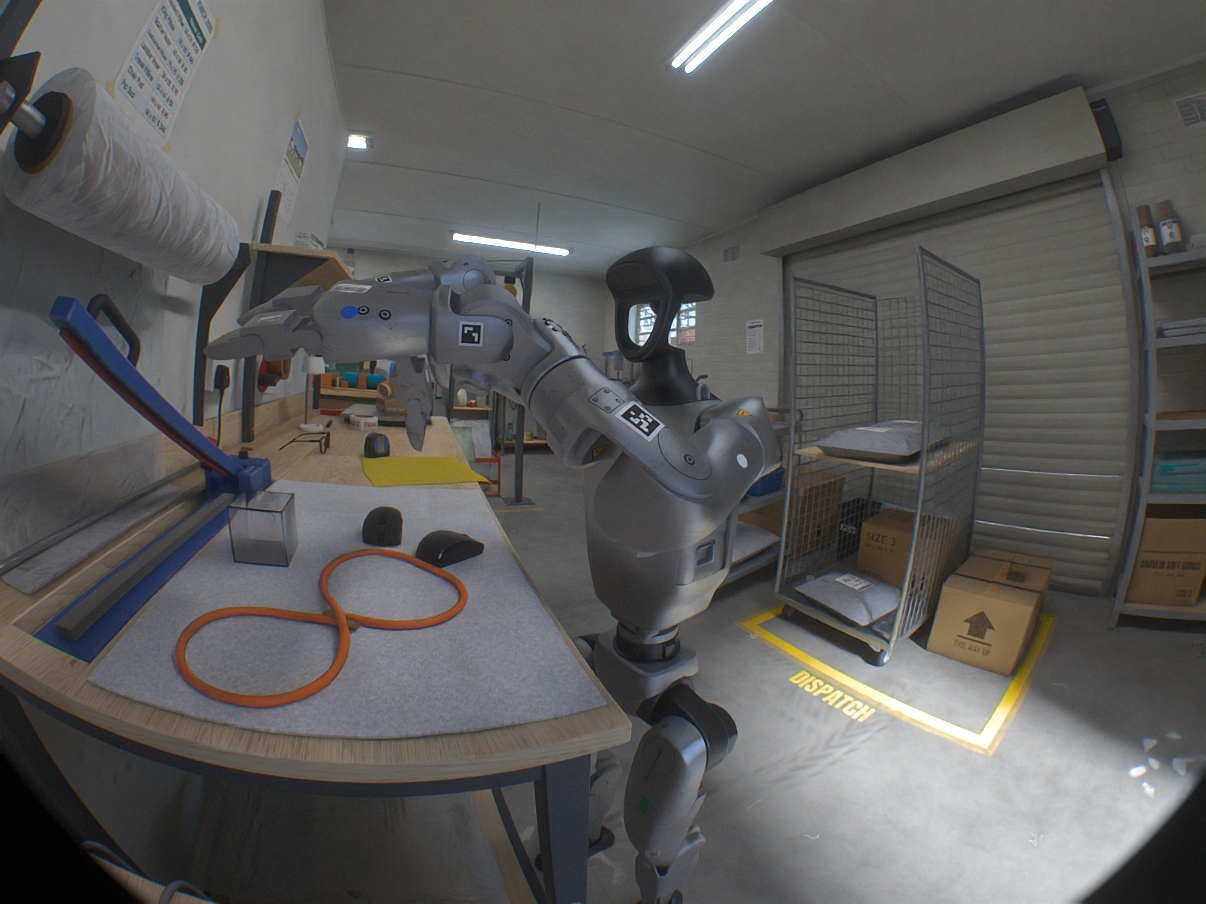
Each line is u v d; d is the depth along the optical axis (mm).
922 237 2237
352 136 2353
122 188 242
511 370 301
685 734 351
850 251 2762
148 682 110
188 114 508
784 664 1216
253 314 257
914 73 1568
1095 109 1035
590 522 515
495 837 390
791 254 3299
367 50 1626
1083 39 882
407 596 379
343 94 1946
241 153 788
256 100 791
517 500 3303
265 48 742
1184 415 640
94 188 200
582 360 296
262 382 961
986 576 1072
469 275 431
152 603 193
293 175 1217
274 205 980
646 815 297
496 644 321
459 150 2720
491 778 192
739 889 318
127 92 313
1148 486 693
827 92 1879
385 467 932
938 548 1196
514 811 571
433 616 341
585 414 252
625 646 459
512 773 200
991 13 1038
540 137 2574
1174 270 792
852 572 1486
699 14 1485
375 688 225
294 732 148
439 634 322
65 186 161
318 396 1713
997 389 1700
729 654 1329
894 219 2279
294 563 385
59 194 158
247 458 624
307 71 1088
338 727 170
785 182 3003
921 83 1623
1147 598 528
